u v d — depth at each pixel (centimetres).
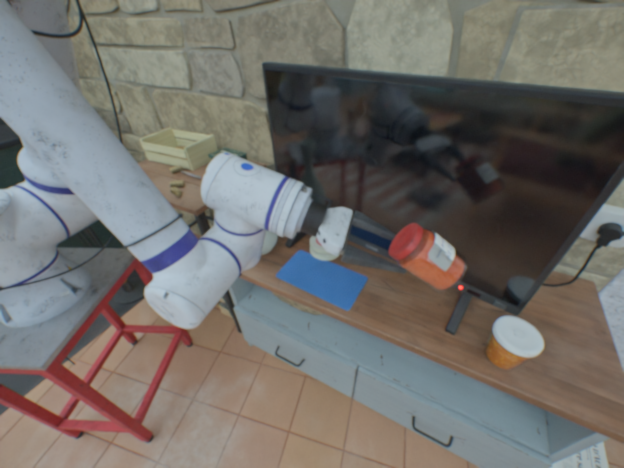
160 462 91.8
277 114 73.0
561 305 69.7
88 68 130.3
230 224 47.0
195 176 98.3
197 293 41.2
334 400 104.8
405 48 66.9
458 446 80.9
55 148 32.1
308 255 86.2
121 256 85.4
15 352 61.4
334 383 97.6
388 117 54.8
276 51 82.0
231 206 44.0
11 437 98.4
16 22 29.9
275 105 71.8
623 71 52.4
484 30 58.7
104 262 83.5
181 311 39.9
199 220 85.7
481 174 49.7
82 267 77.5
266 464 90.5
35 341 63.4
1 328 66.4
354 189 70.0
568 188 42.9
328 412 101.8
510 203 49.2
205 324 132.3
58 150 32.2
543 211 46.7
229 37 87.0
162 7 93.3
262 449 93.6
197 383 111.1
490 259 57.1
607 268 73.3
